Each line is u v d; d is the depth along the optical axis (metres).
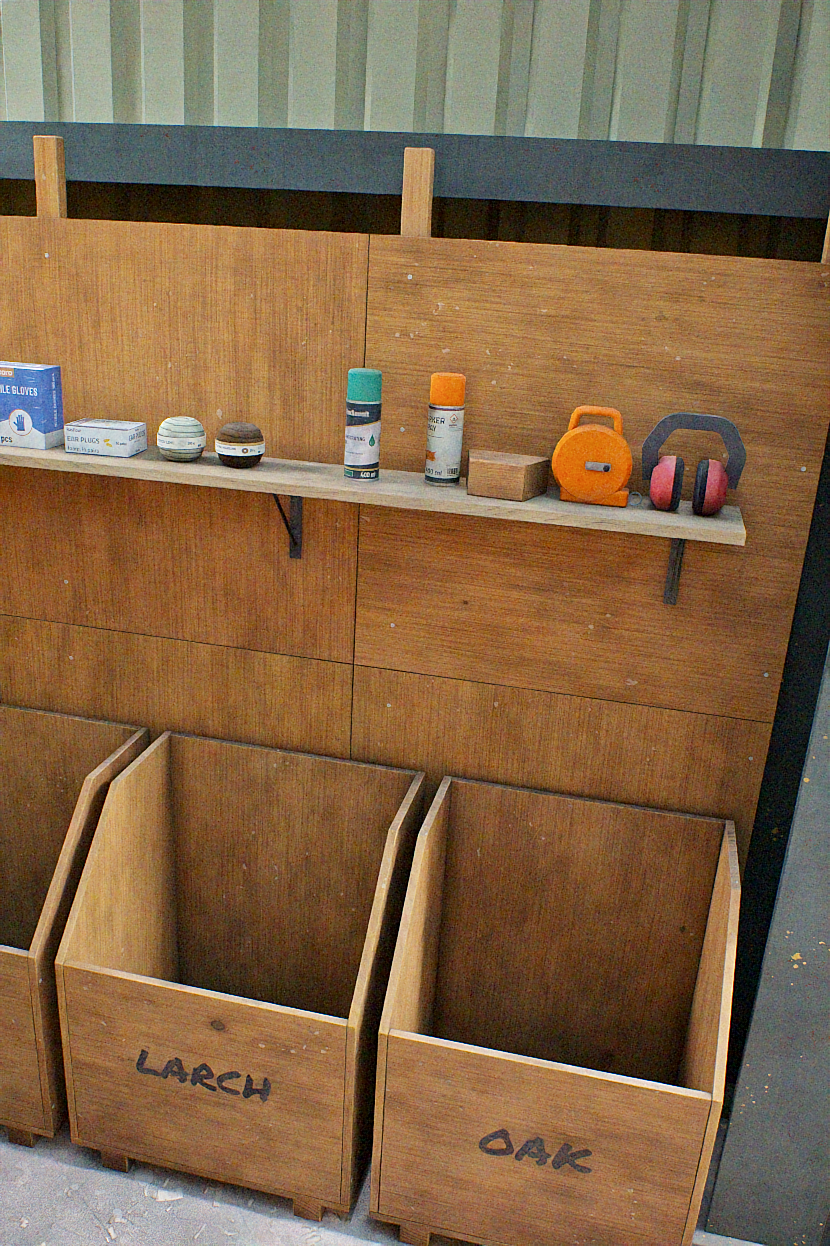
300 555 2.122
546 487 1.896
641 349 1.849
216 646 2.242
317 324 1.965
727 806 2.097
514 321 1.882
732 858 1.964
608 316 1.843
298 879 2.366
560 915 2.242
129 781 2.148
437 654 2.131
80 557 2.246
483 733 2.166
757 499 1.888
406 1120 1.897
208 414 2.073
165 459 2.002
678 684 2.037
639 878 2.169
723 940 1.875
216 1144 2.029
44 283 2.060
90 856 2.045
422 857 1.966
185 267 1.985
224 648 2.239
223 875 2.411
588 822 2.153
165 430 1.955
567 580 2.018
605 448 1.801
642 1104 1.767
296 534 2.109
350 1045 1.868
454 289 1.887
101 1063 2.027
